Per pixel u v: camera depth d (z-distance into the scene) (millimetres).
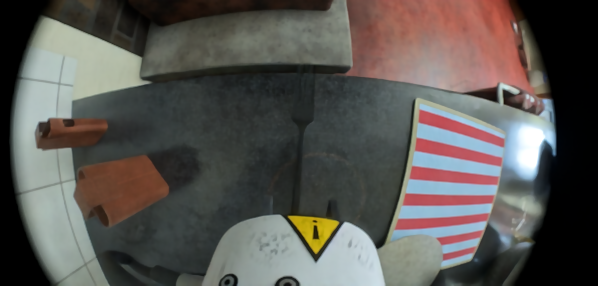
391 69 1028
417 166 210
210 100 221
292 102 217
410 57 1014
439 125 205
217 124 222
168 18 408
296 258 54
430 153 208
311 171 220
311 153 219
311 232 64
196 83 220
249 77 217
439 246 209
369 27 1017
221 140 223
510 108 196
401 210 214
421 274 212
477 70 977
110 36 311
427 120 206
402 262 211
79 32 216
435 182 209
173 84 222
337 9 434
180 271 239
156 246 238
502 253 196
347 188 220
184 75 506
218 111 221
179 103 223
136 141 229
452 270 220
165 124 225
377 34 1017
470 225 209
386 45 1019
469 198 207
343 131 216
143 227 237
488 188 204
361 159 217
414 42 1005
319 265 52
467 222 209
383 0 995
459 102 205
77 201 104
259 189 224
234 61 454
